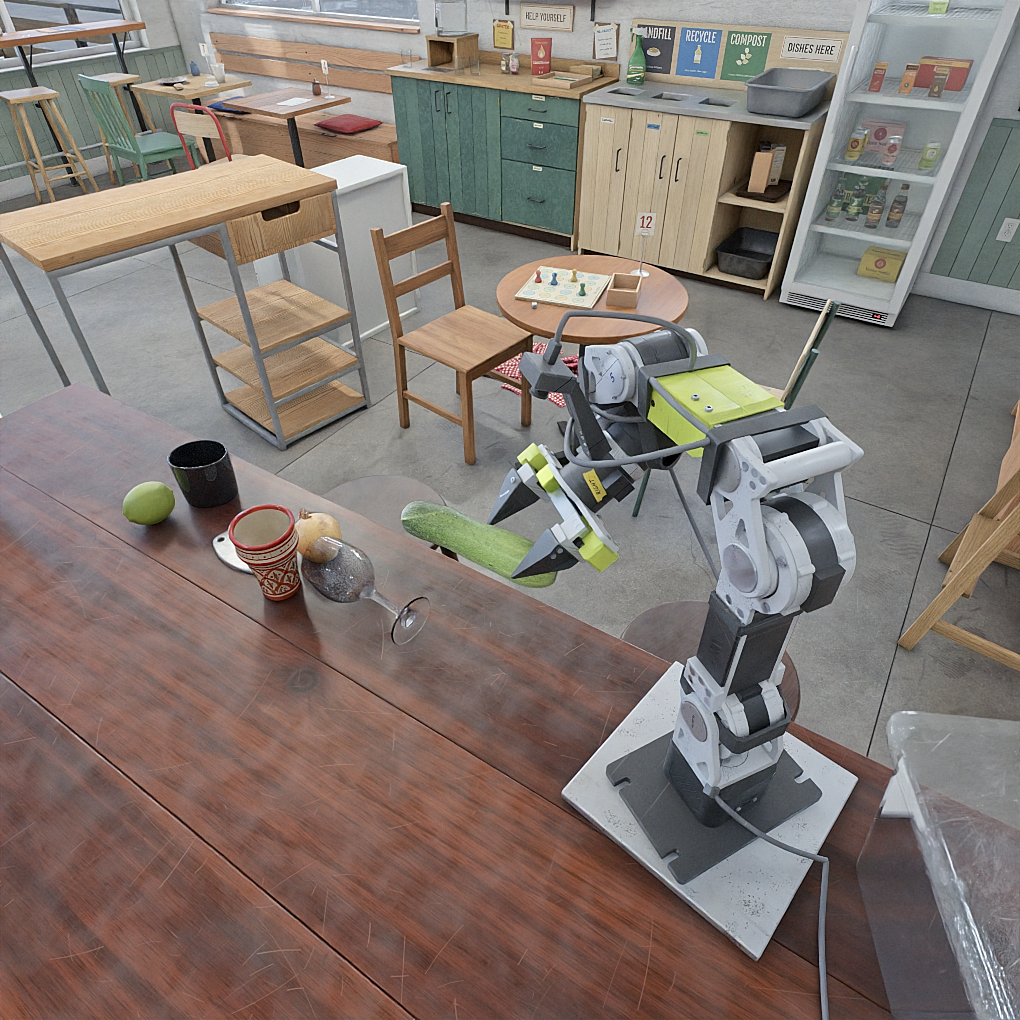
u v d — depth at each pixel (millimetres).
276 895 650
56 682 829
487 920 633
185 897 650
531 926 629
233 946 619
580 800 702
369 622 894
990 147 3505
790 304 3963
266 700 808
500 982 597
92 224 2212
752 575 480
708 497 504
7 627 893
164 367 3483
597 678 827
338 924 631
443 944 619
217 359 3027
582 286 2315
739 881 644
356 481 1587
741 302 3992
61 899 650
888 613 2258
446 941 620
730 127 3602
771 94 3436
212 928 630
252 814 708
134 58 5827
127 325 3828
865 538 2521
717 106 3663
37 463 1152
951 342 3613
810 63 3696
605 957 610
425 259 4505
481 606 912
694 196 3885
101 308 3989
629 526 2579
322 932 627
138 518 1001
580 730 775
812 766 728
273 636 878
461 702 804
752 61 3831
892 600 2300
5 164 5333
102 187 5657
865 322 3791
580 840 685
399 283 2678
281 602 920
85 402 1291
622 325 2198
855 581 2364
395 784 730
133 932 629
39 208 2326
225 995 592
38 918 638
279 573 883
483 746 762
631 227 4187
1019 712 1984
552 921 632
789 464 450
